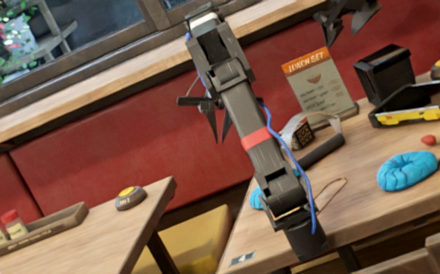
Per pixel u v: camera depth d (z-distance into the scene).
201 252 2.824
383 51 2.466
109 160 3.144
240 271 1.994
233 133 3.056
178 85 3.034
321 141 2.432
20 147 3.179
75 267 2.420
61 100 3.029
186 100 2.299
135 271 2.918
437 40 2.877
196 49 2.028
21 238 2.734
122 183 3.162
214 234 2.900
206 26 2.100
